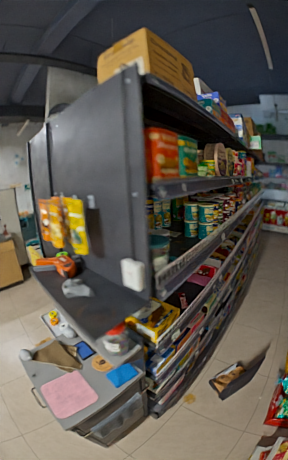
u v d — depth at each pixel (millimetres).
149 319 663
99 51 2191
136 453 532
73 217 531
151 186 467
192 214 862
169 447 566
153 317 673
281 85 2609
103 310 458
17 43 1365
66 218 628
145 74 356
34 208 1044
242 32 1361
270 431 423
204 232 834
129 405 521
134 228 461
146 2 1064
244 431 537
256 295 2144
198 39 1823
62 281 604
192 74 556
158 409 819
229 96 4036
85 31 1581
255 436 446
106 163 476
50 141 704
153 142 439
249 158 1680
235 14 1000
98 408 451
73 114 538
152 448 572
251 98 3855
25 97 3284
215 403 885
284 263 2798
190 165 578
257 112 4270
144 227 436
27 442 446
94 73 2445
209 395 977
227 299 1584
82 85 2785
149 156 455
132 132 390
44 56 1655
